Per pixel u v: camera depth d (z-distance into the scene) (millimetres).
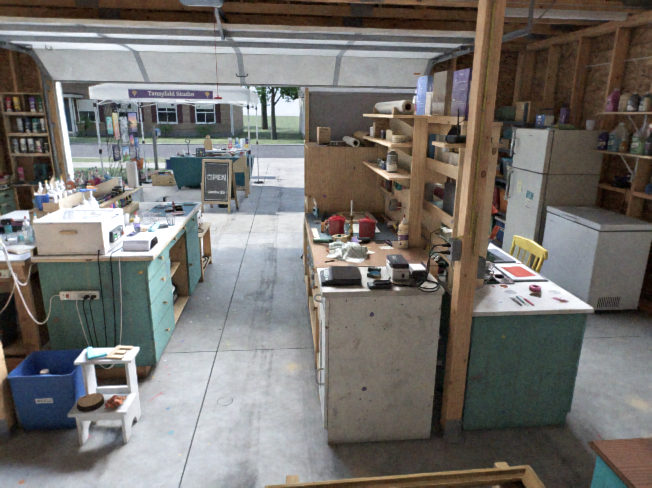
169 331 3368
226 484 2256
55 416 2596
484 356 2541
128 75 5886
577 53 5294
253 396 2955
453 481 1326
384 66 5961
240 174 10639
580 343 2581
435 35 4311
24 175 6226
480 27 2048
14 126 6048
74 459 2403
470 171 2186
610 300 4221
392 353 2424
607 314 4252
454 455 2468
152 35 4488
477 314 2448
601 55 5100
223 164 8157
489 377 2582
